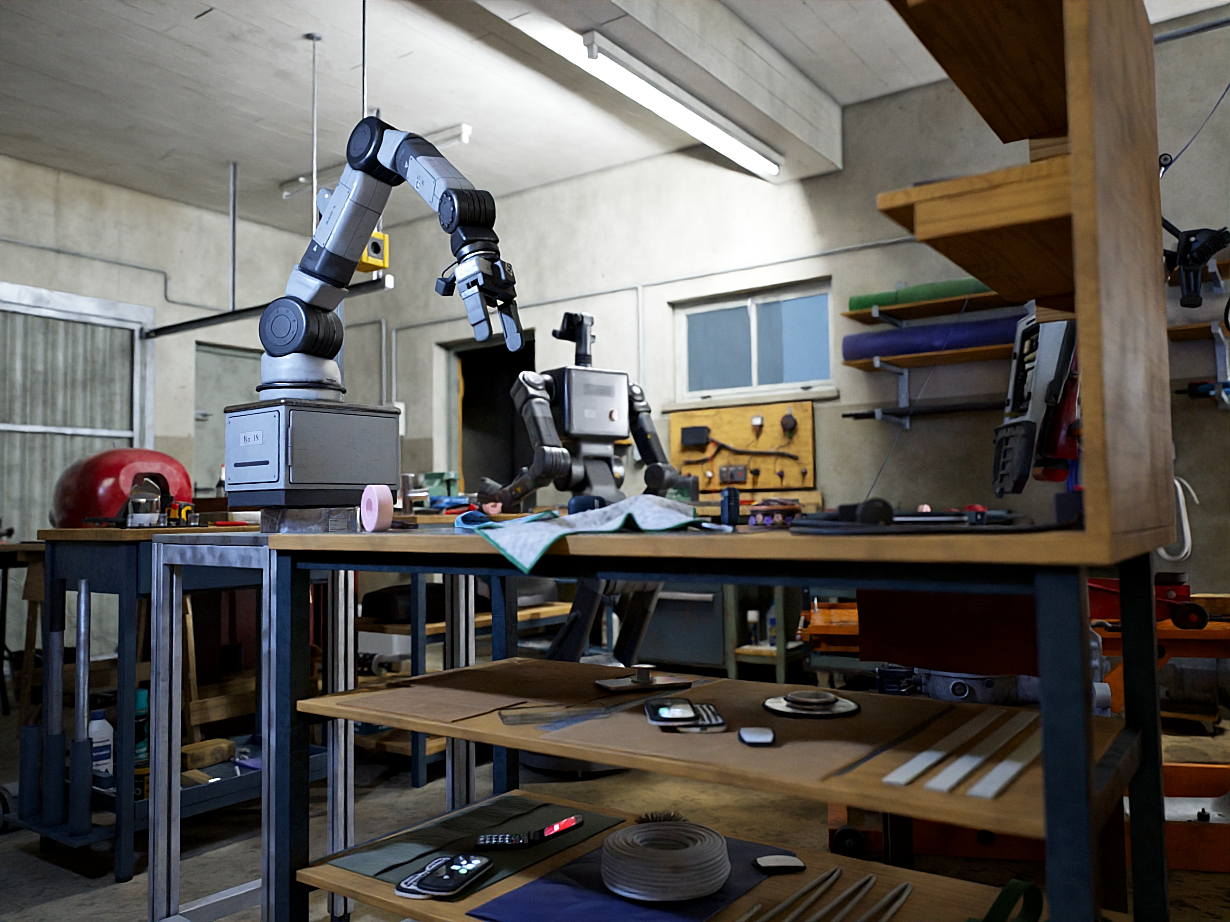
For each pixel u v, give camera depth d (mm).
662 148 5415
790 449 4929
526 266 6061
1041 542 804
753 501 4987
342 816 2048
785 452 4928
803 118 4493
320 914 2097
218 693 3448
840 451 4818
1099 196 805
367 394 6885
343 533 1338
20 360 5402
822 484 4867
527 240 6064
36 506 5438
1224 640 2326
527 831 1531
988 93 1163
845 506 1017
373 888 1310
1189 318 3768
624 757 1061
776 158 4599
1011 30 1010
